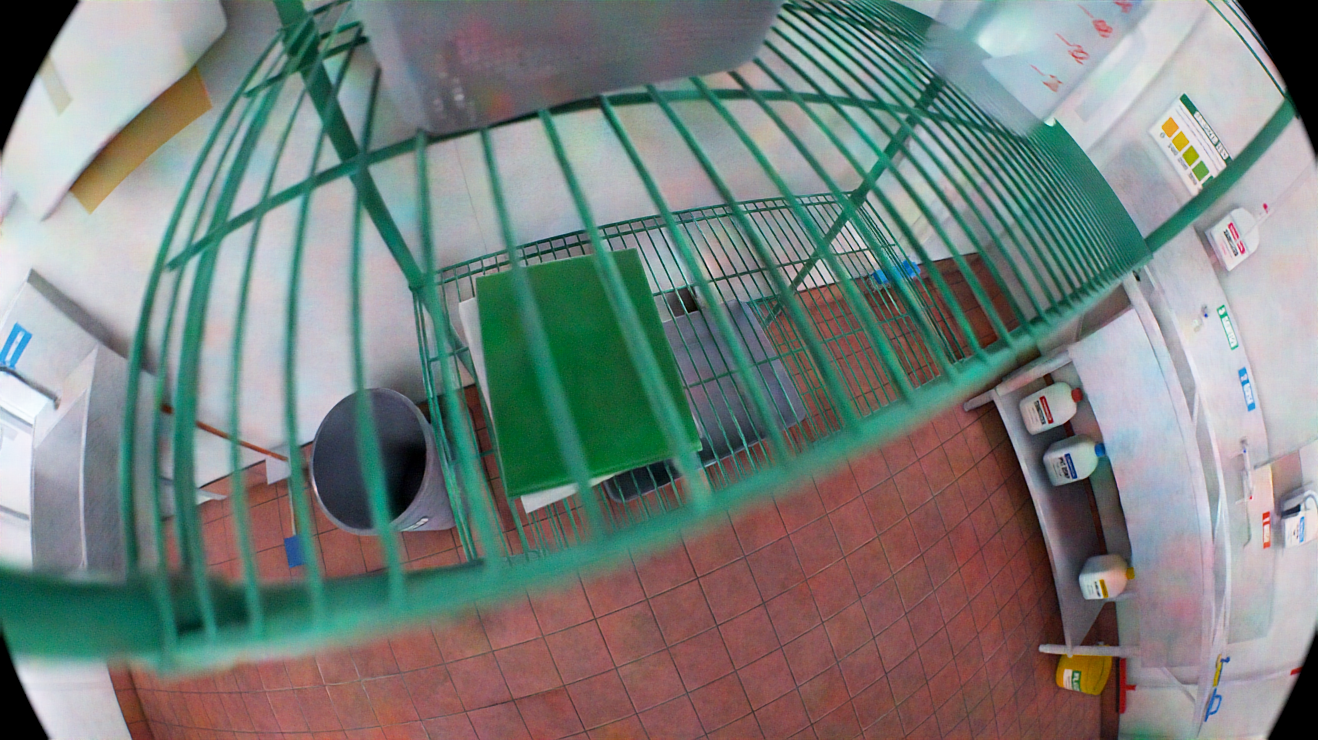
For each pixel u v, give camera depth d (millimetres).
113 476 226
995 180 956
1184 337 672
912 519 1228
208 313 388
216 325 417
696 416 981
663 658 990
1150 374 608
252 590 58
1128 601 981
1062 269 150
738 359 95
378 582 194
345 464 761
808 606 1089
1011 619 1138
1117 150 735
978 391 1470
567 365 490
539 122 439
